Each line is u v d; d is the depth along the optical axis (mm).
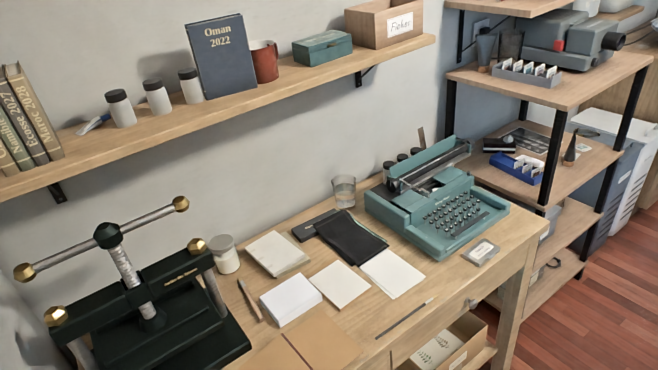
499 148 1664
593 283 1951
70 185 940
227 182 1175
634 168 1938
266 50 930
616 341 1700
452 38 1470
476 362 1508
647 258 2034
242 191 1217
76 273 1030
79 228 990
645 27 2242
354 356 911
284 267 1136
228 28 861
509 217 1234
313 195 1387
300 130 1249
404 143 1548
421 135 1317
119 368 823
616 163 1620
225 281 1154
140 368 818
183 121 838
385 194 1269
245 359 944
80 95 880
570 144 1506
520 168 1535
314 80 961
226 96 926
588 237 1838
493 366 1611
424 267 1111
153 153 1020
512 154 1659
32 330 936
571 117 2264
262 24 1048
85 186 960
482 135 1829
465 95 1644
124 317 918
